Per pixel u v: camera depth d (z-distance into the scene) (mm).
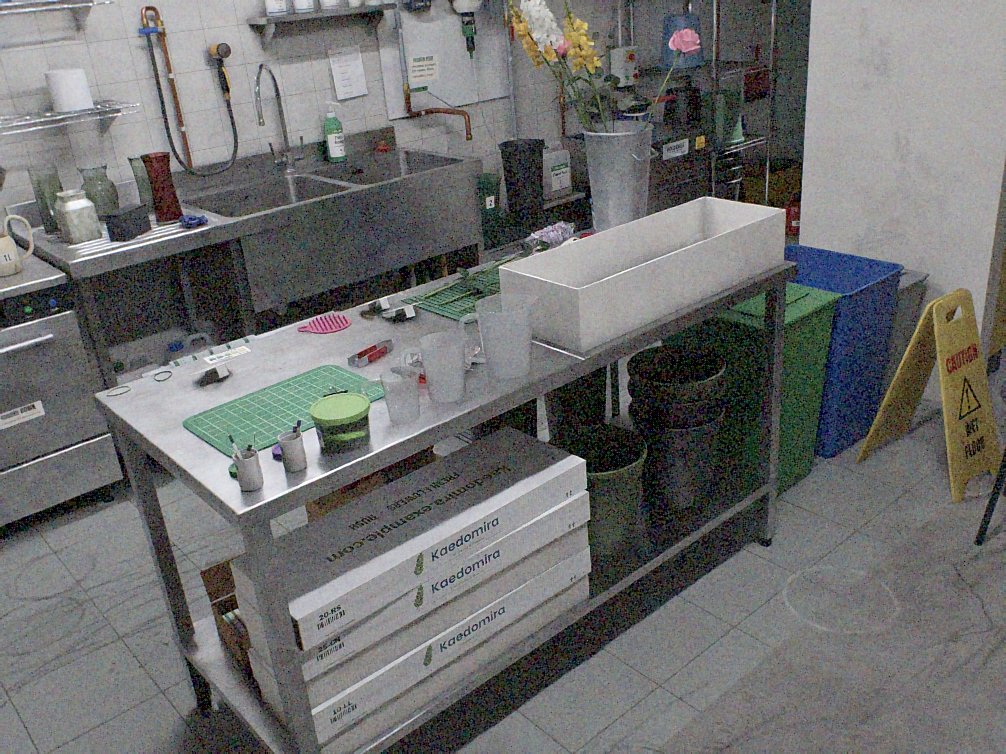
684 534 2478
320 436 1668
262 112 3584
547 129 4960
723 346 2832
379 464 1681
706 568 2710
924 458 3167
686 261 2156
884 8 3190
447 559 1910
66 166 3449
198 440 1765
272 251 3387
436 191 3798
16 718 2372
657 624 2505
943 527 2801
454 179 3832
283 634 1665
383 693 1885
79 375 3078
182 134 3663
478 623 2020
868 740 2093
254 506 1532
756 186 6055
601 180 2563
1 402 2941
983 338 3342
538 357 1998
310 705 1785
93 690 2444
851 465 3163
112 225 3111
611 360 2033
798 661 2336
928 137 3221
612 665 2376
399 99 4297
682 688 2284
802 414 2957
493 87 4635
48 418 3049
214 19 3661
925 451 3208
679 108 5286
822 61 3424
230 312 4038
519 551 2047
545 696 2296
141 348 3820
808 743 2099
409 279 4550
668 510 2589
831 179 3554
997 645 2332
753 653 2375
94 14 3375
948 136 3169
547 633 2176
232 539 3048
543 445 2212
